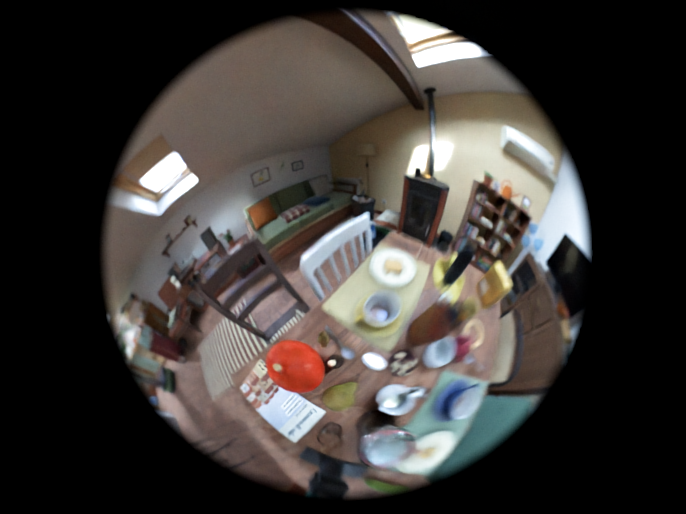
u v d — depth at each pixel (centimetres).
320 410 12.4
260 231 150.9
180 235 57.8
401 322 30.3
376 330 30.4
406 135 104.6
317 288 47.5
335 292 42.9
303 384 14.1
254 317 102.0
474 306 21.0
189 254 79.7
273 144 105.5
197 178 45.6
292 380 13.8
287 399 13.9
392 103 64.3
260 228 158.2
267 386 15.9
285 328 57.2
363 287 43.4
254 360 22.3
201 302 90.3
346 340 30.6
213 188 86.1
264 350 26.1
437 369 17.1
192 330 55.9
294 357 18.4
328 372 23.0
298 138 122.9
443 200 84.2
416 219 134.0
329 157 223.5
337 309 38.0
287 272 149.5
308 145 163.6
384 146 140.7
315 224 179.0
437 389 11.6
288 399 14.0
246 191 137.3
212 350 51.9
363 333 29.8
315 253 41.8
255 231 155.7
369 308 34.7
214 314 92.7
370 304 35.0
